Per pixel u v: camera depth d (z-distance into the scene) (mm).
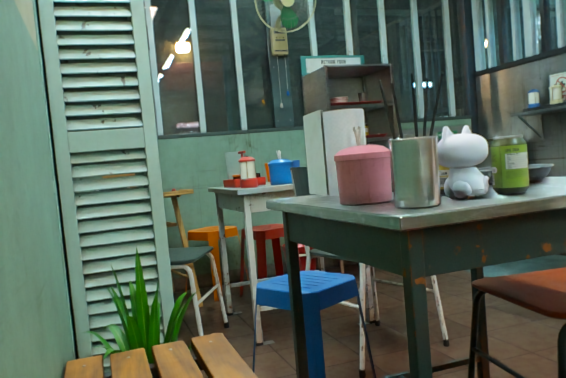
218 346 1213
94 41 1843
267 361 2328
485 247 957
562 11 3750
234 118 6448
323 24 6779
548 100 3899
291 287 1502
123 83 1877
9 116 792
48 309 1017
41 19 1776
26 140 963
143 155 1907
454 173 1040
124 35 1887
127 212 1893
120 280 1894
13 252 698
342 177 1124
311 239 1332
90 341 1859
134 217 1916
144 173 1952
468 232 944
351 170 1104
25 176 897
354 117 1444
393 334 2533
